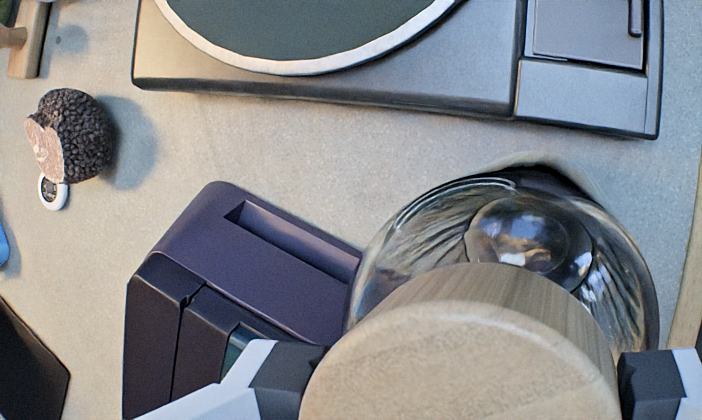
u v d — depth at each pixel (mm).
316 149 315
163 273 270
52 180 343
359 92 262
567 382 72
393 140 300
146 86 303
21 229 410
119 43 351
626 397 86
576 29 224
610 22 219
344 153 310
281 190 325
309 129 314
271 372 98
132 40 347
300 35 254
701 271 254
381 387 81
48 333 415
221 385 95
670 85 248
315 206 320
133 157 358
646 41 216
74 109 325
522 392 74
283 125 319
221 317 258
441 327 77
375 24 241
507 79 238
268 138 323
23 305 422
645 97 219
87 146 329
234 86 283
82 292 392
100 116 341
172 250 282
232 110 329
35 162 393
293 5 253
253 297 271
